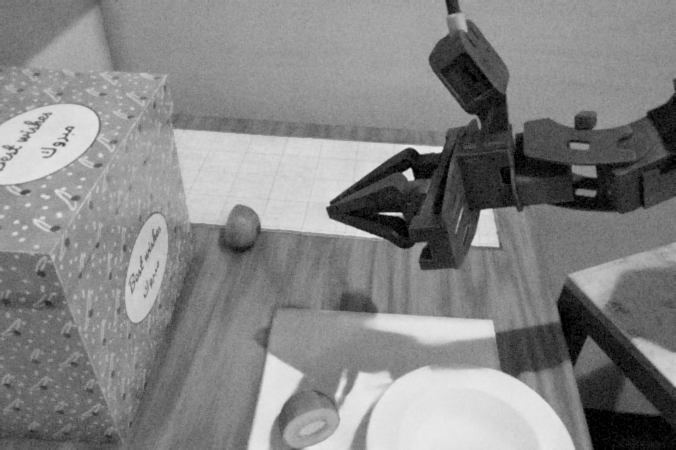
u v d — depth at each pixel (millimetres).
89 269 459
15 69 604
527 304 695
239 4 948
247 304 687
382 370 618
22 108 542
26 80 586
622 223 1142
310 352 635
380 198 422
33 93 565
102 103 552
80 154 485
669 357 605
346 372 615
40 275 407
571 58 950
